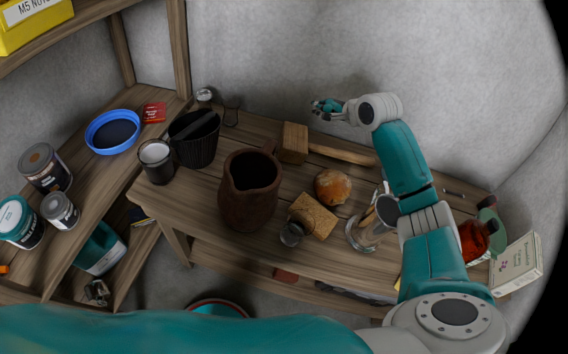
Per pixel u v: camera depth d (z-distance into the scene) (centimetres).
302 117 72.0
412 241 19.4
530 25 19.0
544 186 27.0
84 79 67.3
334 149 62.3
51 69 54.0
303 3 47.8
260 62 64.1
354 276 41.5
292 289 90.7
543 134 29.5
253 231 49.5
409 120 55.9
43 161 45.1
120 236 86.8
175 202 54.1
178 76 72.8
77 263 59.9
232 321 8.3
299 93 66.3
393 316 9.1
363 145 69.3
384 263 42.8
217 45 65.3
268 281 93.6
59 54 54.8
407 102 52.8
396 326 7.5
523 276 20.5
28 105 50.3
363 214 44.0
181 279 112.2
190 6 58.9
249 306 103.2
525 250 23.7
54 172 48.1
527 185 35.4
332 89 60.9
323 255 45.3
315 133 71.3
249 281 93.7
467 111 44.4
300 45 55.9
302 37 54.1
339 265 43.5
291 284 92.3
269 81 67.5
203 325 7.4
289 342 6.0
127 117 71.8
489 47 30.9
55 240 44.0
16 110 47.0
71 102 65.0
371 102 29.5
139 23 68.7
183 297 105.6
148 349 5.2
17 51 22.6
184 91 76.6
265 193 36.5
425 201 23.1
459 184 56.6
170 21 59.1
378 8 41.0
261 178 49.5
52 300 37.8
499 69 32.0
